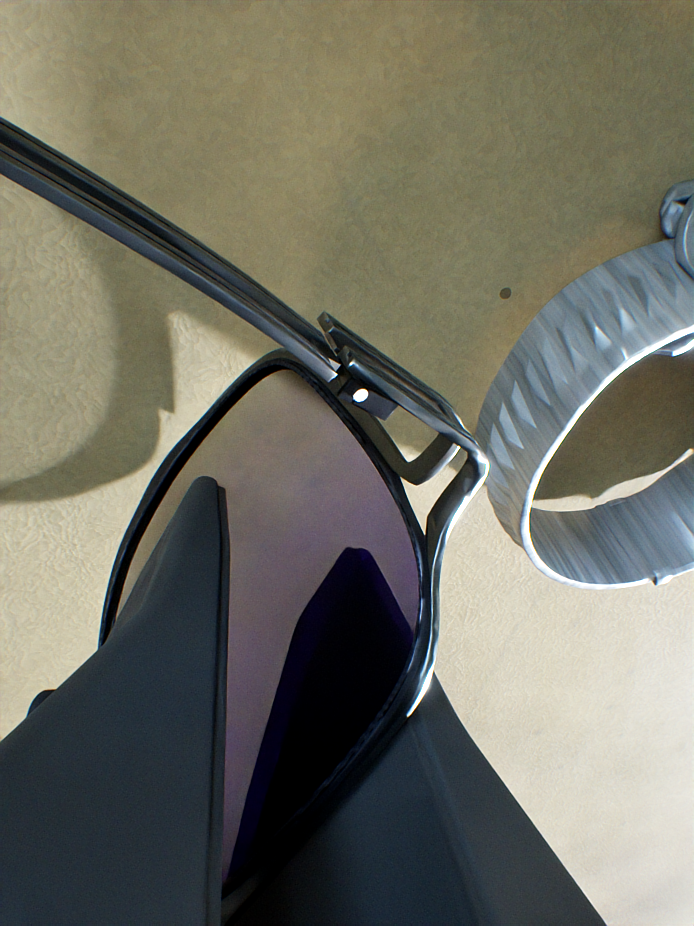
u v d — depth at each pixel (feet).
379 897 0.270
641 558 0.461
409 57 0.314
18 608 0.416
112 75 0.290
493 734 0.602
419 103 0.325
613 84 0.342
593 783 0.686
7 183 0.301
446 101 0.327
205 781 0.220
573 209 0.370
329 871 0.296
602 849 0.765
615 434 0.459
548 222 0.371
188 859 0.199
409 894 0.260
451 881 0.247
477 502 0.461
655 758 0.690
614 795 0.709
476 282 0.379
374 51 0.309
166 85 0.297
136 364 0.356
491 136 0.340
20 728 0.205
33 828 0.184
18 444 0.363
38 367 0.345
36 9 0.273
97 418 0.366
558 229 0.374
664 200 0.379
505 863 0.256
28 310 0.330
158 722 0.228
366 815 0.290
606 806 0.717
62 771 0.200
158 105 0.300
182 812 0.208
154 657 0.247
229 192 0.325
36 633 0.429
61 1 0.274
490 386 0.405
